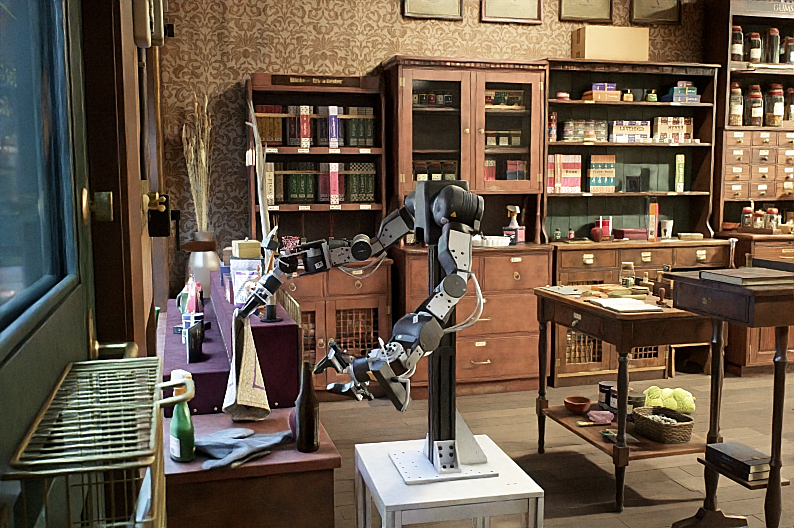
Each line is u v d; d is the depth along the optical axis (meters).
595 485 3.207
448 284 1.768
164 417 2.316
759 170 5.102
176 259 4.415
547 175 4.865
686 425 3.055
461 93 4.466
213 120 4.387
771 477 2.479
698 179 5.158
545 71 4.665
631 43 4.783
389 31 4.603
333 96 4.532
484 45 4.768
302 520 1.984
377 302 4.421
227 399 2.207
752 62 5.045
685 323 2.944
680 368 5.178
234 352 2.151
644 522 2.858
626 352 2.869
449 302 1.754
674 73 4.892
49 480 0.734
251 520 1.948
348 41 4.543
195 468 1.903
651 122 5.104
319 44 4.500
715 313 2.509
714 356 2.728
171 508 1.892
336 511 2.965
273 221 4.515
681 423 3.045
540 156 4.637
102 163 1.123
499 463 2.144
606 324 2.984
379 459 2.179
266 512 1.956
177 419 1.944
